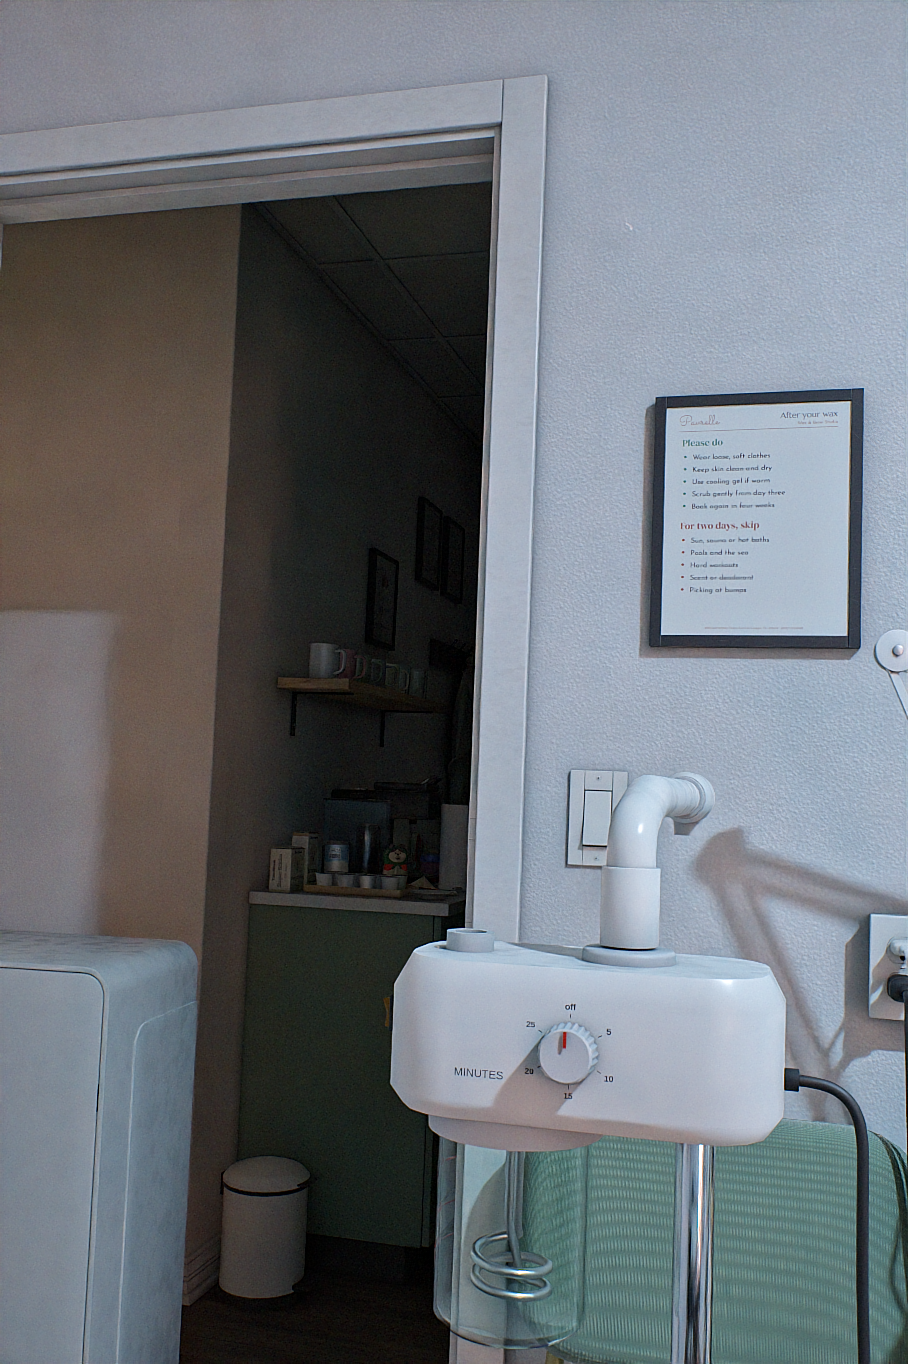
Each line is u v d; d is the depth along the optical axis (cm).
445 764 496.1
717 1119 74.0
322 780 370.1
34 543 318.7
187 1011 231.9
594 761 157.0
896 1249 132.6
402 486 438.3
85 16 185.5
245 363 315.4
